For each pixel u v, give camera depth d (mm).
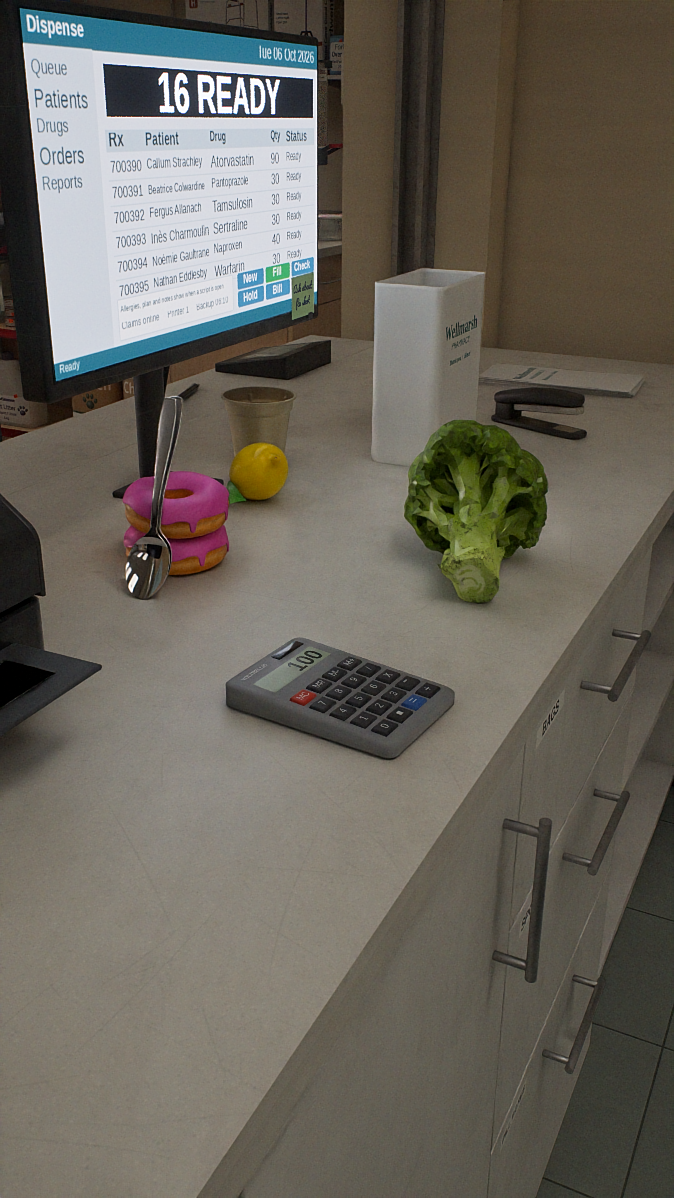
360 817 693
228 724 797
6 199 923
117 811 697
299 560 1094
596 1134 1571
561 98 2002
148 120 1034
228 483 1247
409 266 2127
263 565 1081
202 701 828
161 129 1054
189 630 943
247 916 607
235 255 1211
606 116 1980
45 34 896
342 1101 618
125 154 1012
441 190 2053
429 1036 765
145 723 798
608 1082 1655
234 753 761
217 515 1039
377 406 1380
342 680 827
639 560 1181
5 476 1337
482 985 887
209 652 904
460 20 1935
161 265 1092
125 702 826
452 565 973
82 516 1207
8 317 4421
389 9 1981
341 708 785
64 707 818
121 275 1038
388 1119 709
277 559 1096
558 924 1165
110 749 765
